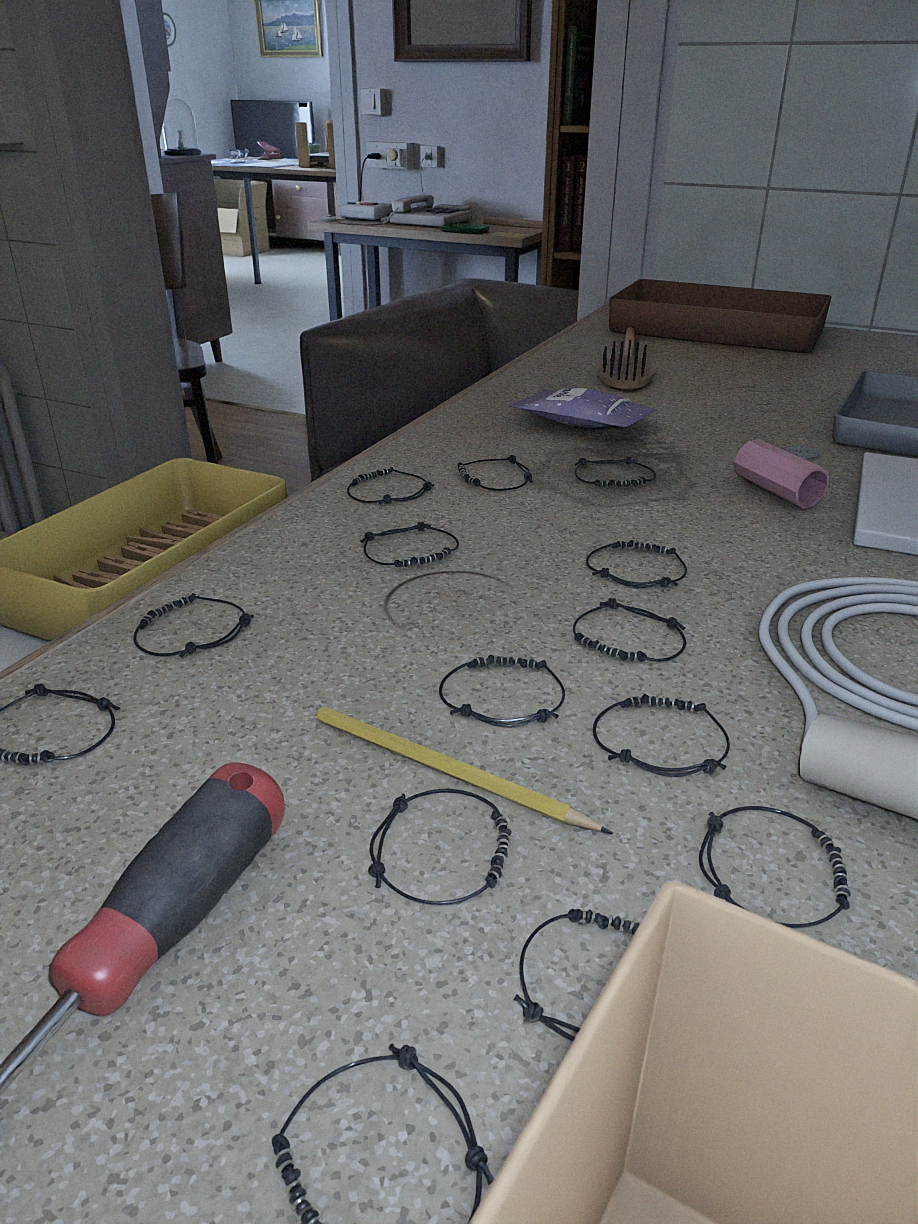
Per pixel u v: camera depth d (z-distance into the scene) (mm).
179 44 6469
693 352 1015
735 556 580
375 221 2815
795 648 486
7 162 1593
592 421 750
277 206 6906
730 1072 212
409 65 2799
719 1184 230
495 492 667
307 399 1890
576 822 366
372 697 445
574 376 930
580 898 337
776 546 593
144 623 496
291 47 6724
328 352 1850
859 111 1029
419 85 2814
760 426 799
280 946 317
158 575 579
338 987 303
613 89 1117
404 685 454
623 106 1121
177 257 2728
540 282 2642
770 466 651
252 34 6816
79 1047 284
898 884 344
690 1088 221
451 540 597
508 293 2226
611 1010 173
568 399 765
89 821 370
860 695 444
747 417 820
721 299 1149
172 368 1895
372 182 3025
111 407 1744
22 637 584
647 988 202
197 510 741
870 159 1045
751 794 386
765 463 654
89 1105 268
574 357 994
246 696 445
